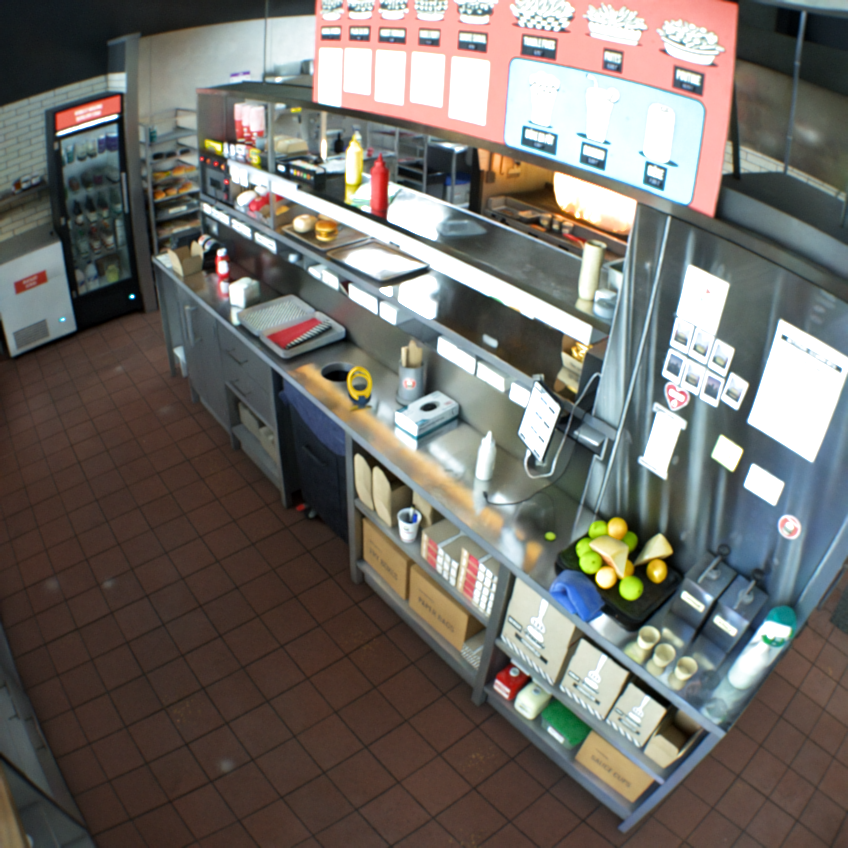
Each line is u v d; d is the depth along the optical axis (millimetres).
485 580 2099
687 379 1617
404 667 2590
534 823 2016
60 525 3067
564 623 1831
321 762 2205
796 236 1275
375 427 2393
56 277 4310
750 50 2141
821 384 1293
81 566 2864
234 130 3601
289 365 2712
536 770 2208
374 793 2111
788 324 1317
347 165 2704
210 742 2217
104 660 2451
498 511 2068
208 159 3449
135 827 1837
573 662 1878
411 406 2410
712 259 1423
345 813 2033
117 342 4624
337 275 2832
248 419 3454
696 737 1635
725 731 1406
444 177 6514
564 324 1897
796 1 776
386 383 2632
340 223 3113
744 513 1604
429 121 2003
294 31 5090
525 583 1890
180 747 2179
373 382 2634
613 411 1862
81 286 4608
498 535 1983
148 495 3315
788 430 1413
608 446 1927
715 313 1475
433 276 2701
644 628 1662
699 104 1265
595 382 2028
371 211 2441
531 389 2144
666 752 1663
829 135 2213
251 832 1919
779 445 1449
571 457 2055
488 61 1701
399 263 2798
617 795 1945
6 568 2771
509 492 2143
